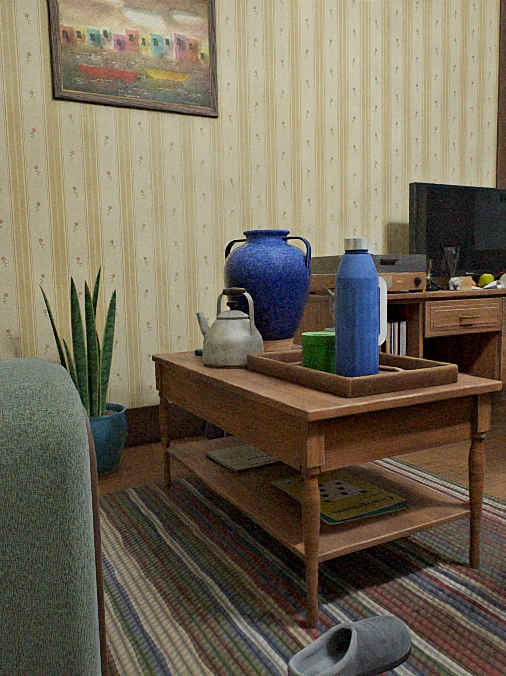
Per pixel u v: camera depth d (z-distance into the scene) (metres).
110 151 2.225
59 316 2.188
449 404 1.240
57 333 2.000
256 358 1.457
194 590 1.257
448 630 1.097
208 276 2.461
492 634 1.082
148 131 2.288
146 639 1.091
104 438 1.970
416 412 1.197
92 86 2.164
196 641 1.081
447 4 2.957
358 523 1.254
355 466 1.624
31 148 2.092
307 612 1.112
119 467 2.102
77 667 0.423
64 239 2.173
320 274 2.403
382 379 1.159
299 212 2.647
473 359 2.812
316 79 2.630
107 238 2.247
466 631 1.093
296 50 2.569
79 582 0.421
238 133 2.471
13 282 2.102
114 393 2.312
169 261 2.374
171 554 1.423
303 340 1.333
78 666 0.424
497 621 1.122
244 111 2.475
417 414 1.199
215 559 1.393
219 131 2.429
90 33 2.145
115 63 2.197
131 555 1.422
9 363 0.447
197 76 2.353
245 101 2.473
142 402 2.370
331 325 2.256
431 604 1.184
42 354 2.170
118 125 2.231
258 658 1.029
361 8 2.712
